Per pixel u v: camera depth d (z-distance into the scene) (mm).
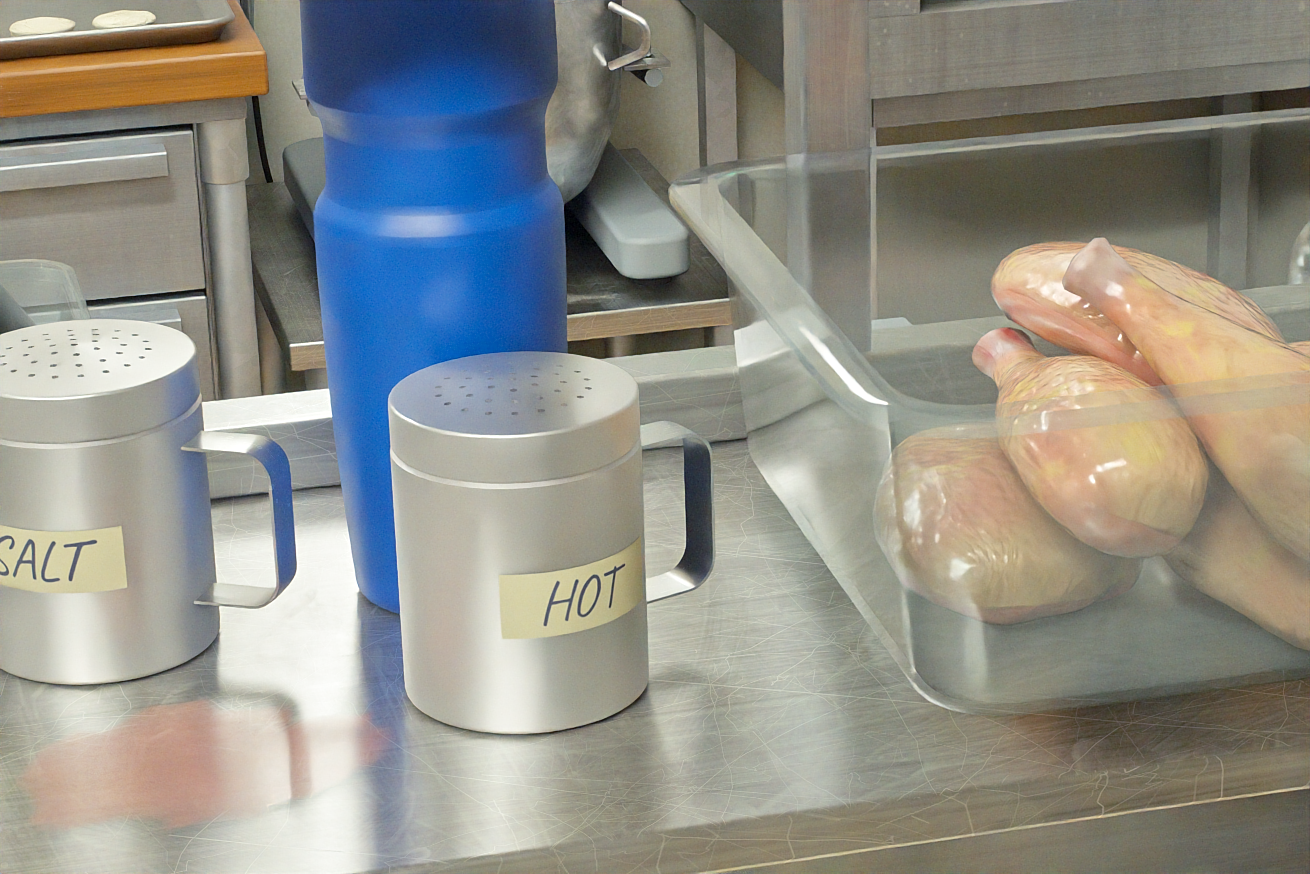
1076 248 1010
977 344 1034
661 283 3565
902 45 3382
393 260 944
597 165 3625
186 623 961
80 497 932
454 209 942
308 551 1044
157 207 3244
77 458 928
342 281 957
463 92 926
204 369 3311
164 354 951
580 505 894
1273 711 913
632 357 1240
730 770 889
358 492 983
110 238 3243
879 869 1222
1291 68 3546
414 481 899
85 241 3238
